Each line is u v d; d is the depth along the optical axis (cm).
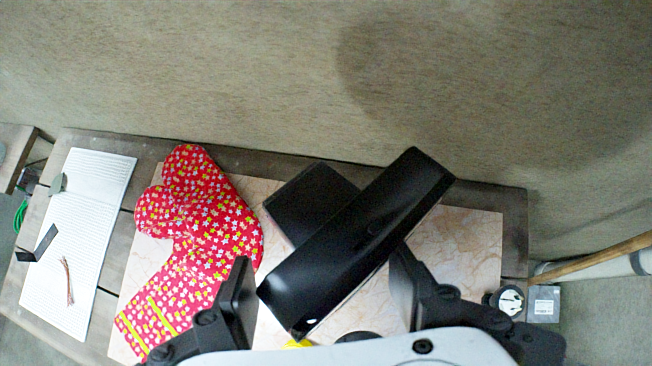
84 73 30.9
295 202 19.2
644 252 51.7
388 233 14.0
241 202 41.6
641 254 52.4
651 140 21.8
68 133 50.9
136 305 36.9
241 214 40.9
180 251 39.5
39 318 37.1
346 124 33.9
